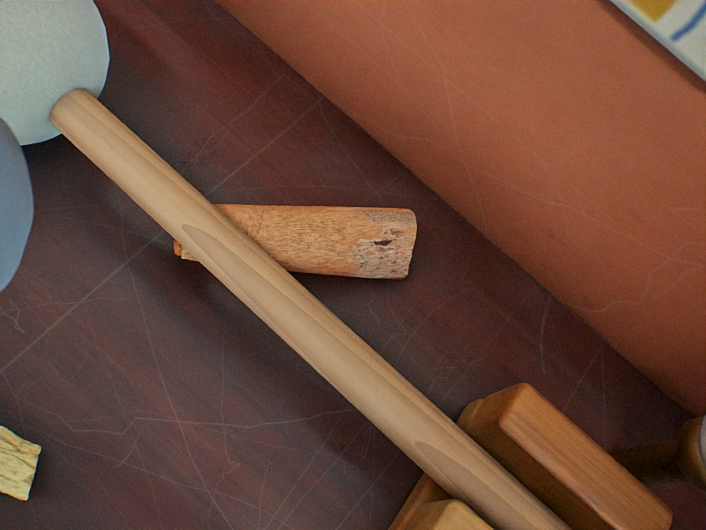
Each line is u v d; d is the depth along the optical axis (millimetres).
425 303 224
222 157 222
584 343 241
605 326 251
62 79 167
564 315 243
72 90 173
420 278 228
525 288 243
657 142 186
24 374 172
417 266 230
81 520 162
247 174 222
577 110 195
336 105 260
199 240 171
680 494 227
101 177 203
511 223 244
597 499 174
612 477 178
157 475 172
